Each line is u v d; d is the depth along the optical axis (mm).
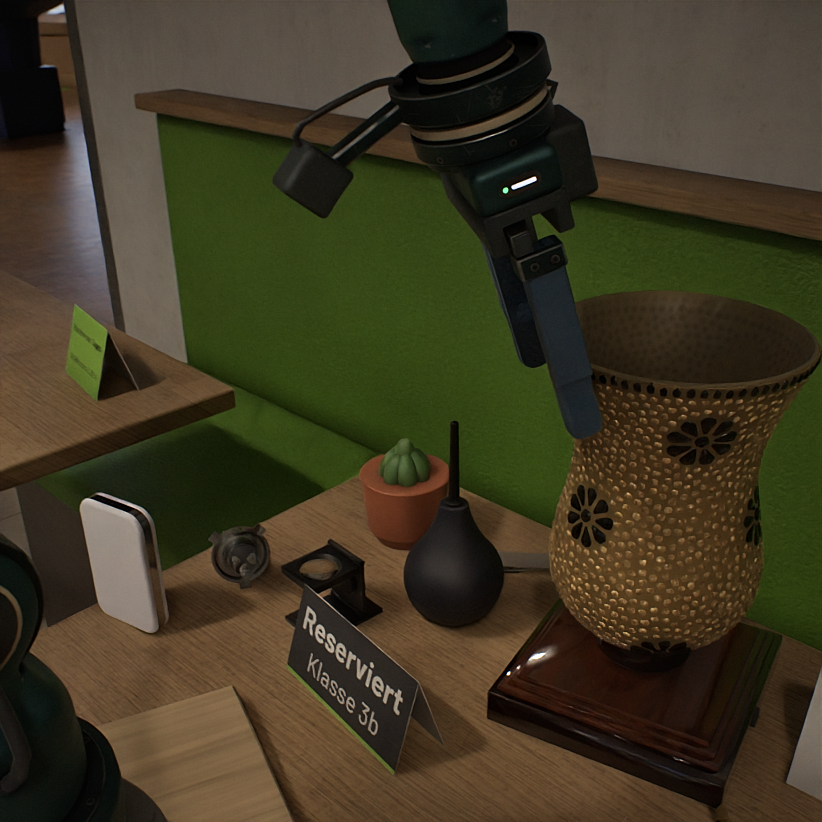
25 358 1138
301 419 1620
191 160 1626
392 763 569
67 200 4896
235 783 544
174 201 1704
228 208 1598
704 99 1036
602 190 1053
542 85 418
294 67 1466
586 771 570
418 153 433
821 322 963
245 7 1498
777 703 619
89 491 1419
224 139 1543
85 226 4452
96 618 702
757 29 973
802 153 983
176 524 1333
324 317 1517
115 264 2059
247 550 712
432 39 398
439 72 407
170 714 593
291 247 1516
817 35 936
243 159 1526
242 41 1530
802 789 556
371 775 569
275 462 1488
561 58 1140
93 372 1037
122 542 656
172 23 1640
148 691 634
